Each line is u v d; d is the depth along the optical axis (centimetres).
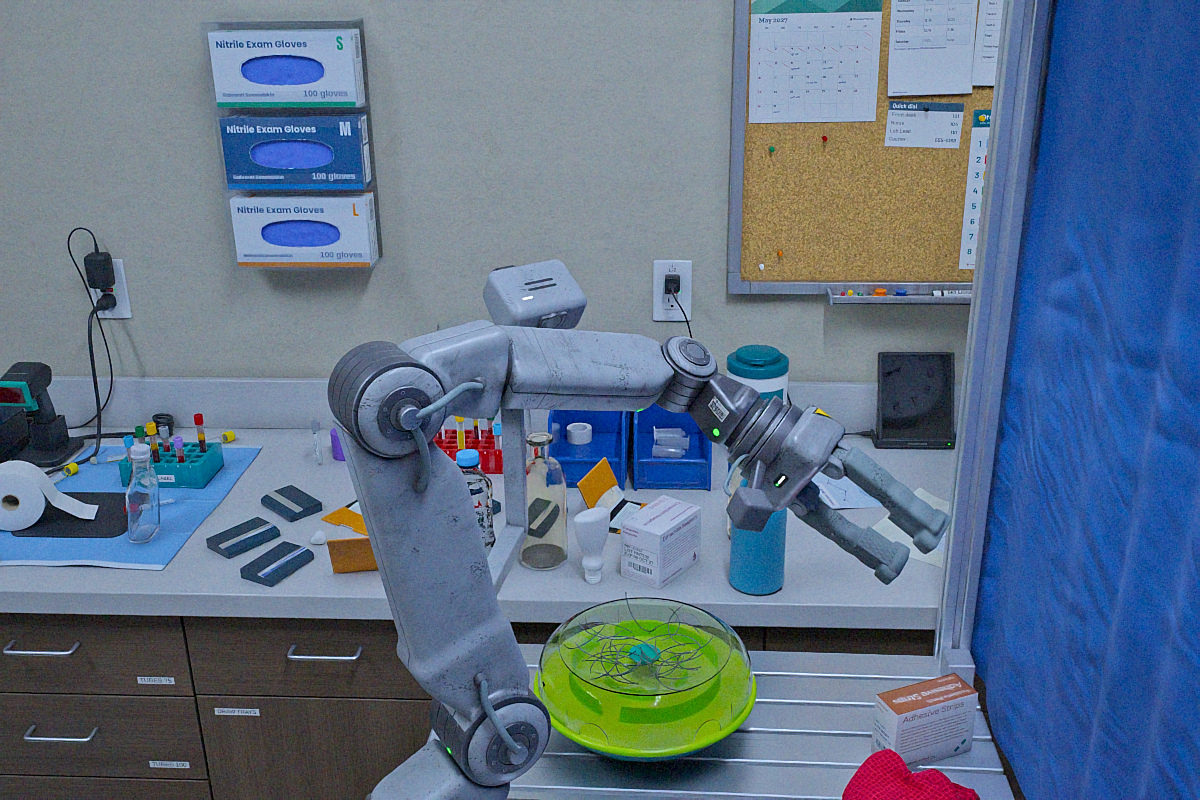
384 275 217.2
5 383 204.2
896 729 137.3
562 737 146.9
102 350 225.8
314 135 200.8
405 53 202.2
